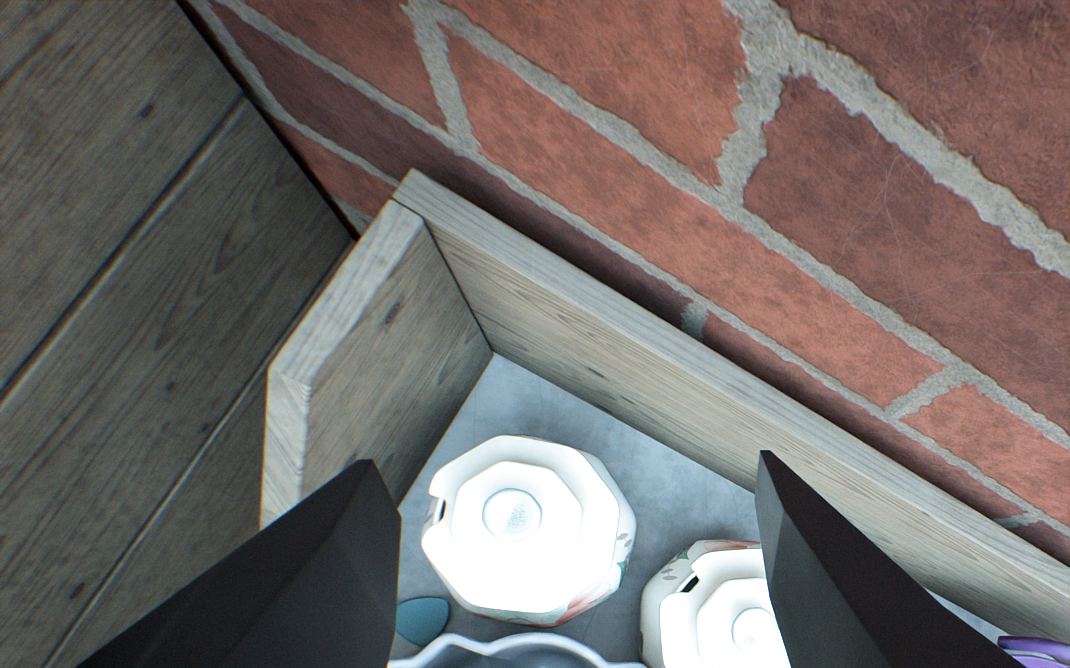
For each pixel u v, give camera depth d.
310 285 0.385
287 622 0.055
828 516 0.075
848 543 0.071
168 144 0.264
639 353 0.304
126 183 0.256
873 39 0.145
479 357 0.392
